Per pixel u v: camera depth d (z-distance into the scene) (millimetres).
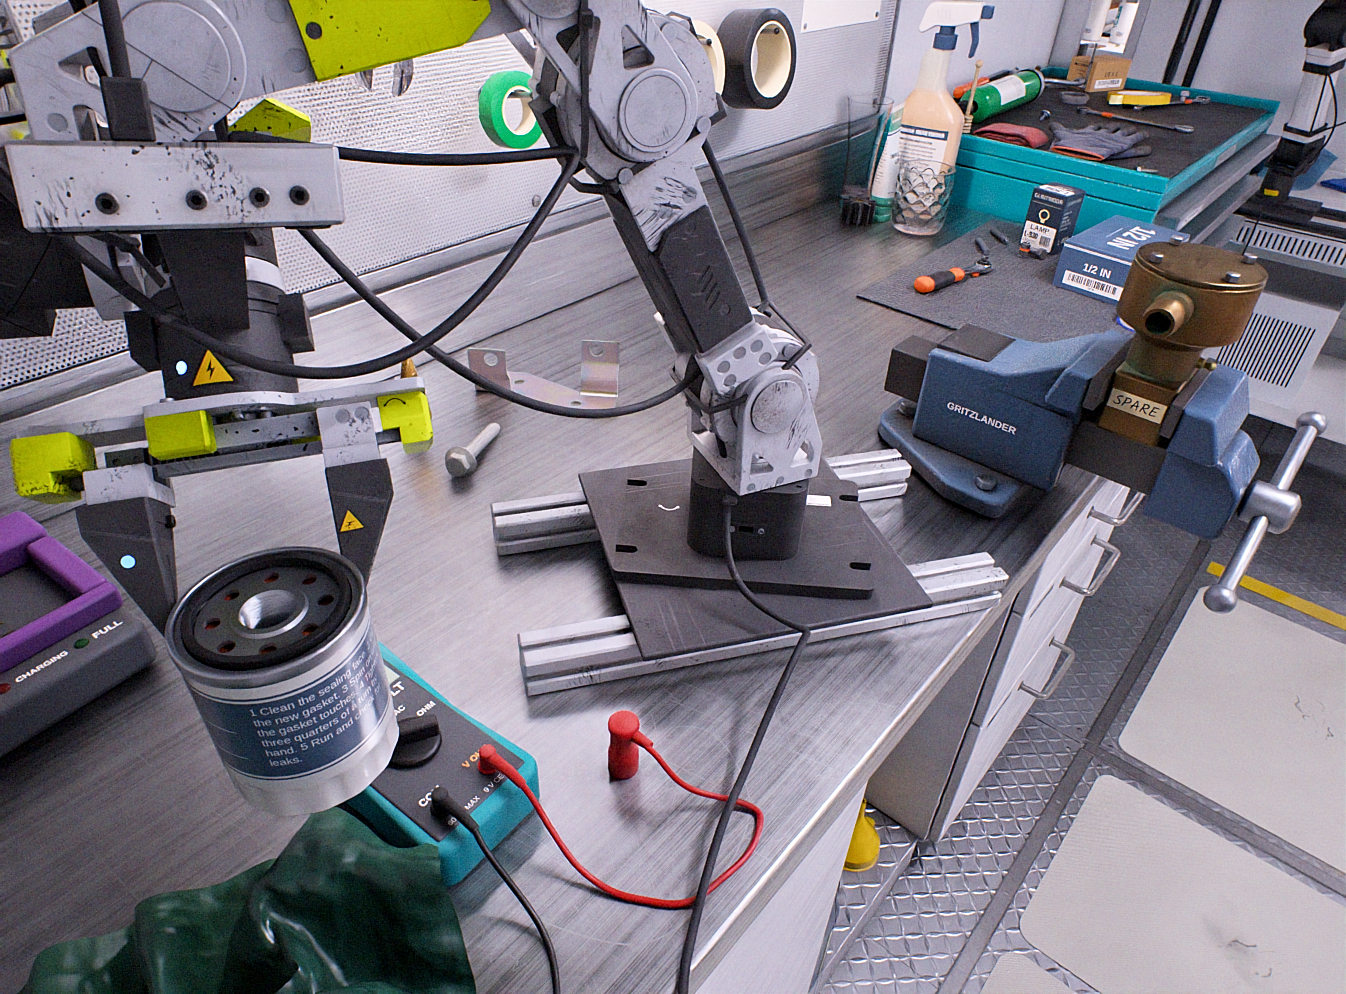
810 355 545
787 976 873
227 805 492
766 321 551
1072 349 706
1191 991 1305
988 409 738
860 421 855
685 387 520
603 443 807
